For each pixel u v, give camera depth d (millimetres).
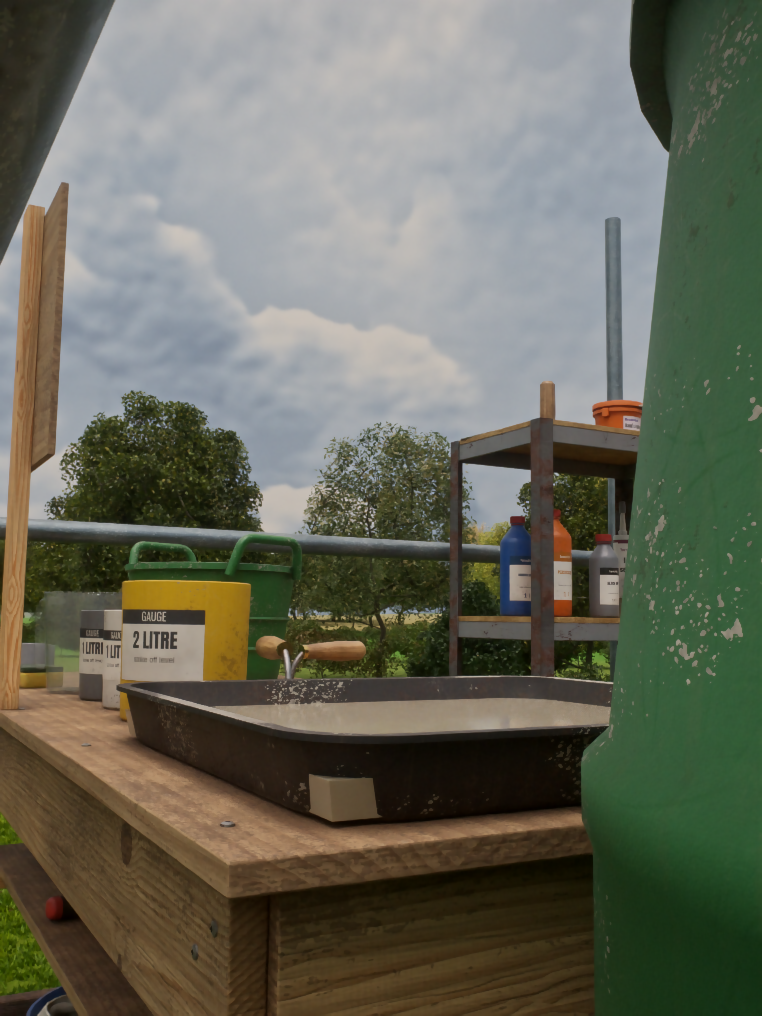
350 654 1574
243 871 456
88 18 177
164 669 1024
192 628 1030
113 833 705
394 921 522
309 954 498
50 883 1558
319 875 474
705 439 290
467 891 545
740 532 263
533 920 564
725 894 234
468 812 564
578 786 598
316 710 926
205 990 515
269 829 523
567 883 577
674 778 276
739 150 296
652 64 425
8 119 202
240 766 633
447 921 537
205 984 516
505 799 573
